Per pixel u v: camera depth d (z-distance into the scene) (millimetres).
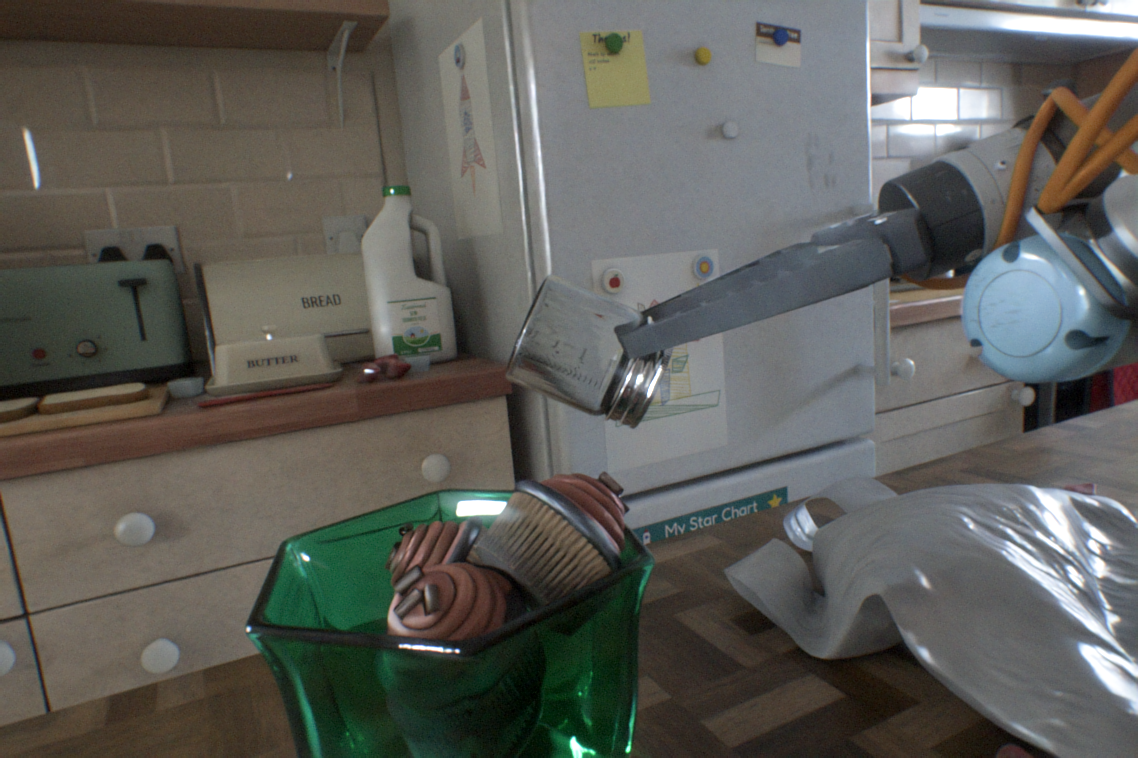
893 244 356
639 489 1094
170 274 1174
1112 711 447
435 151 1327
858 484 791
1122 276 292
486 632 293
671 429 1104
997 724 475
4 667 813
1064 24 1980
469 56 1114
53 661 862
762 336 1160
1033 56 2255
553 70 957
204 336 1406
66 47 1268
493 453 1076
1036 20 1928
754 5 1082
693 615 693
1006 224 381
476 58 1091
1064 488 862
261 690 627
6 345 1076
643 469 1091
